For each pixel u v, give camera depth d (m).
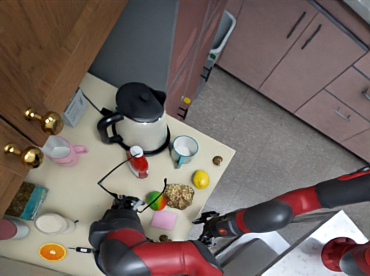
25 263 0.793
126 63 0.709
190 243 0.491
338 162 2.123
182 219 0.936
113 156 0.831
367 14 1.036
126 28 0.584
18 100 0.269
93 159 0.815
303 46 1.249
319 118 1.774
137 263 0.434
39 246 0.814
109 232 0.489
